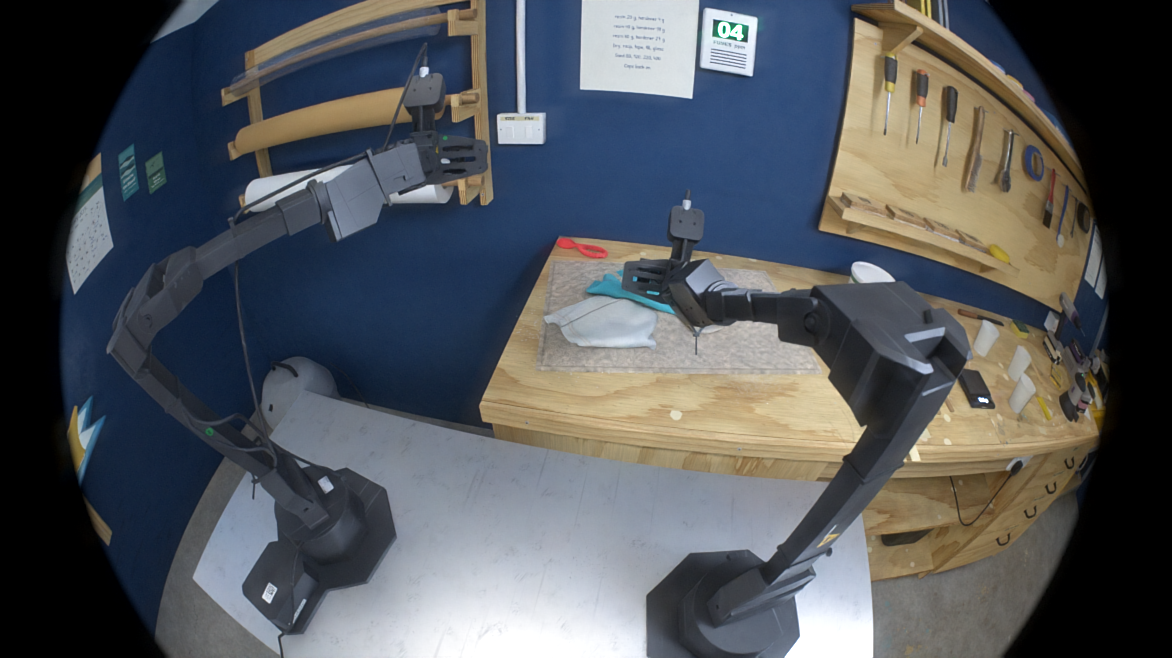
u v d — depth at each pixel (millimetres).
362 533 496
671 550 524
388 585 460
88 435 416
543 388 704
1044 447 519
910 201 837
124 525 656
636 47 796
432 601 452
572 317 807
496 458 639
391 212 1169
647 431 640
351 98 799
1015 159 609
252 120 936
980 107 558
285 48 805
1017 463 583
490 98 923
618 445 691
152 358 241
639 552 523
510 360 755
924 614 954
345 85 915
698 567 494
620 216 1079
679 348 783
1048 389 659
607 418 658
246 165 1101
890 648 893
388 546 499
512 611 452
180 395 259
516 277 1252
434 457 633
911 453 576
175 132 880
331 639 377
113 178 579
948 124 665
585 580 491
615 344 766
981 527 822
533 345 788
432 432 671
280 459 416
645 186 1015
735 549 520
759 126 861
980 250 765
